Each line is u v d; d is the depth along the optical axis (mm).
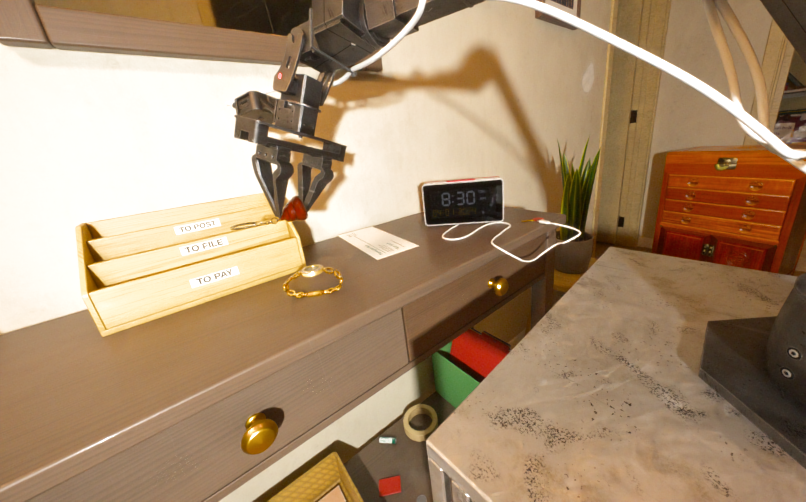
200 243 442
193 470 286
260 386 313
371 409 868
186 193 506
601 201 2422
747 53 222
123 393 268
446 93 837
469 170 957
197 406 262
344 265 510
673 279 398
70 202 424
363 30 297
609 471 187
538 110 1150
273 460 338
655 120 2093
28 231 405
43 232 413
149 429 242
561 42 1169
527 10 1000
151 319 391
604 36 219
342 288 426
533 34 1045
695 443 198
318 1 290
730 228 1600
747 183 1504
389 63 707
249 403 309
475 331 943
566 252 1067
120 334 366
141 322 385
